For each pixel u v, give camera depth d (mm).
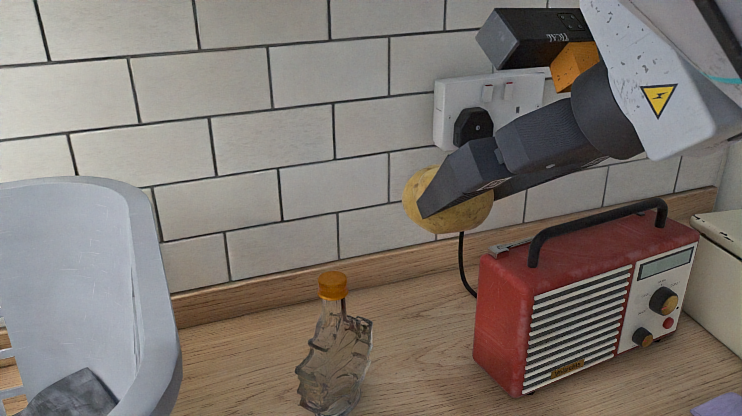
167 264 744
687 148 282
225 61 670
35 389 577
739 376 685
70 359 577
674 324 734
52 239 546
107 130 656
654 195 1003
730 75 183
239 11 654
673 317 727
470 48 771
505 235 913
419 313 804
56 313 564
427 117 790
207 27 649
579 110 364
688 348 731
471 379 687
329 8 690
